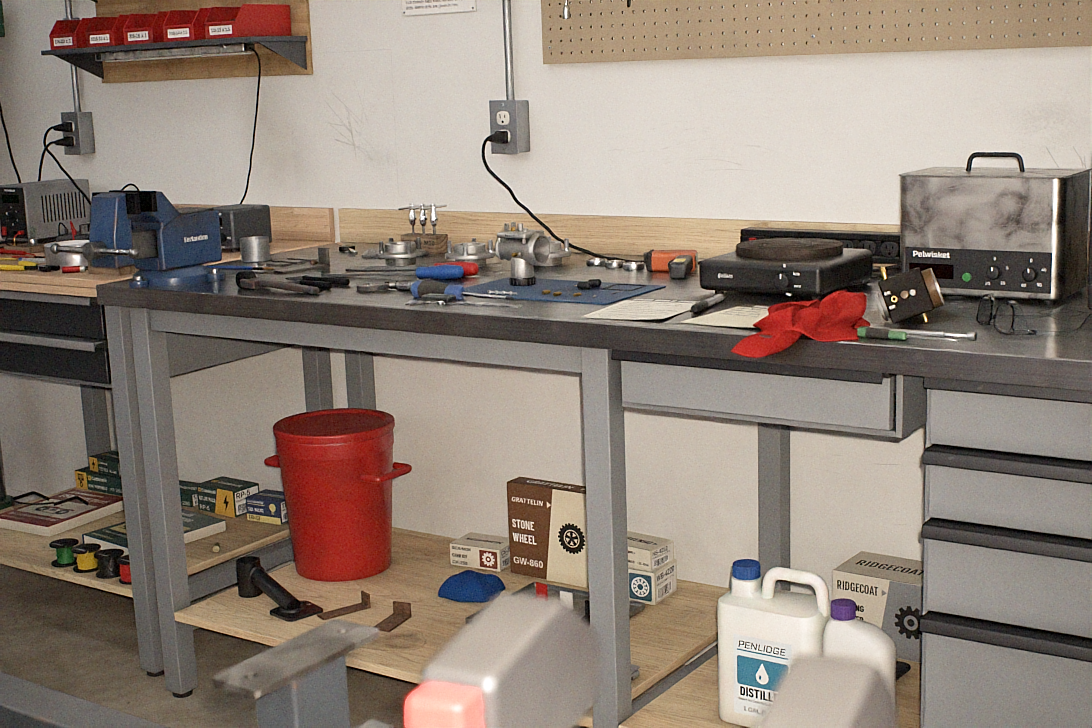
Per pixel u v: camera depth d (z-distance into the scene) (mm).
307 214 3613
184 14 3573
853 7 2744
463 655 442
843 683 404
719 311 2371
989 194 2335
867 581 2745
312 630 1185
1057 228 2288
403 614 3045
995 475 2054
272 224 3686
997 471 2021
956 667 2140
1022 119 2631
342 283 2833
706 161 3003
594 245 3165
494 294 2626
